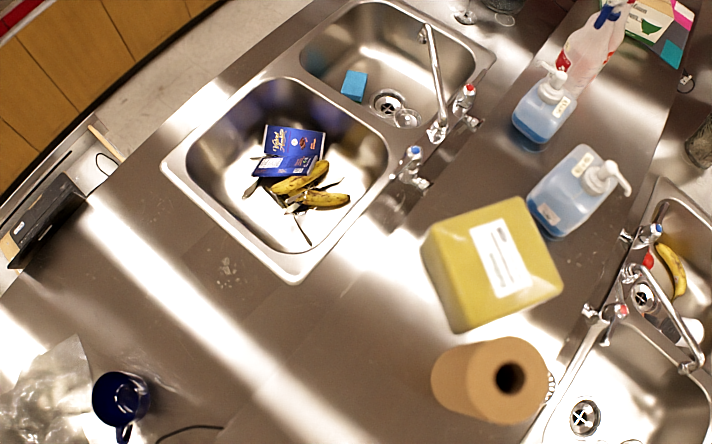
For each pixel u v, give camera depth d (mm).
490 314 550
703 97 1009
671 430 785
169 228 872
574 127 783
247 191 1101
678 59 869
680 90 1015
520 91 815
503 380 497
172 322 799
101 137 1043
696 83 1030
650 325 771
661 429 817
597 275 670
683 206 879
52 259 849
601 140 772
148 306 811
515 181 738
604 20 574
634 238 720
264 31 2292
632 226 857
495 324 646
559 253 687
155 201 896
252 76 1018
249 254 849
